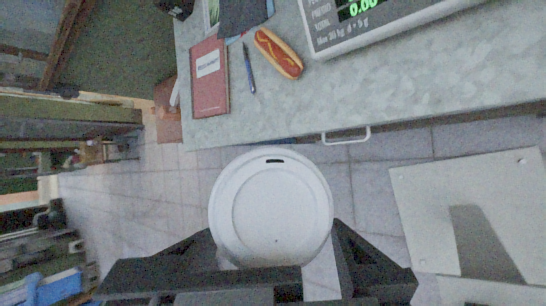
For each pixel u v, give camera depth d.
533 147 0.783
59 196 8.463
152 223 2.969
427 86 0.289
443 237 0.959
